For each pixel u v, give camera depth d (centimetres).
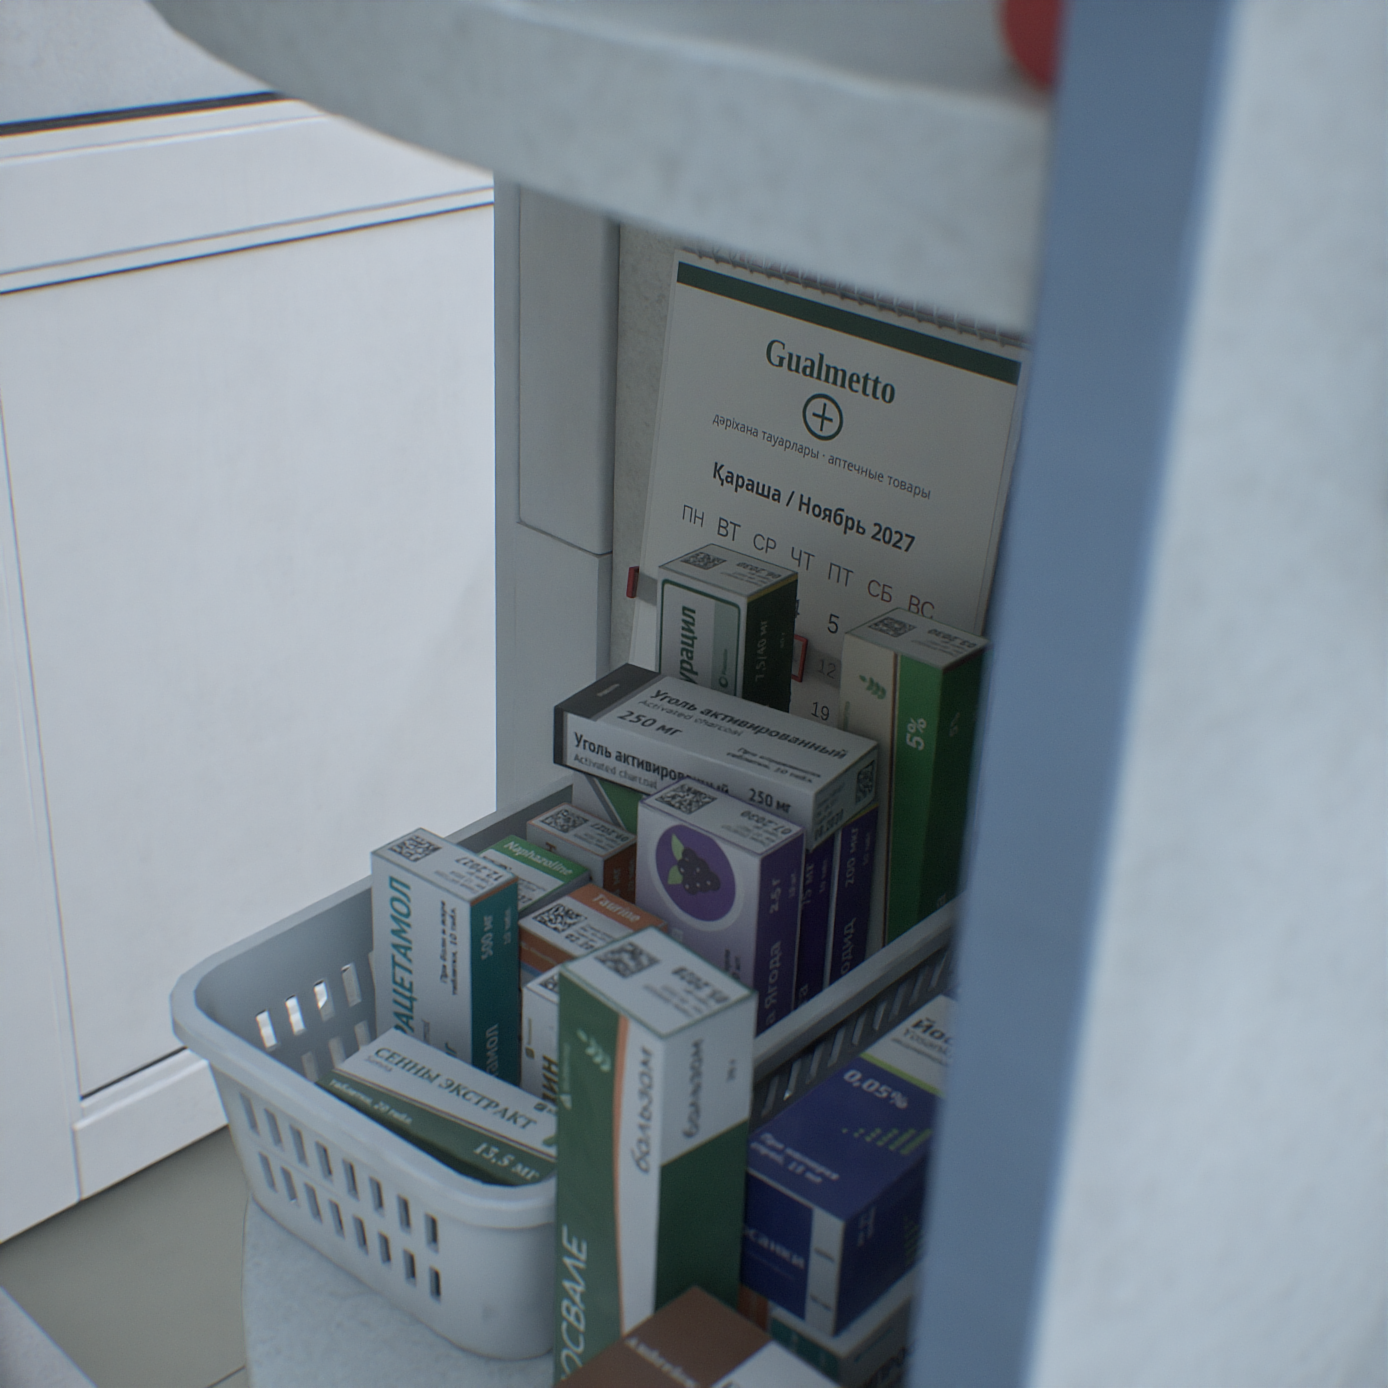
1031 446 18.6
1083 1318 22.9
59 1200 203.9
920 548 67.8
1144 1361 24.7
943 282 20.7
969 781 63.0
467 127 25.8
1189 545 18.5
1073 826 19.6
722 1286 48.2
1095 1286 22.8
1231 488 18.7
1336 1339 29.9
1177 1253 24.3
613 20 23.5
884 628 61.9
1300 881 23.0
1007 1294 22.2
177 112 174.6
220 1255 202.1
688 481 74.8
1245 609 19.7
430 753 224.3
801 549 71.5
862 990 57.9
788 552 72.0
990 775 20.2
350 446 201.4
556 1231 48.9
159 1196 209.5
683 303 73.3
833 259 21.7
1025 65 20.4
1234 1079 23.7
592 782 64.1
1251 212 17.3
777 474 71.7
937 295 20.8
